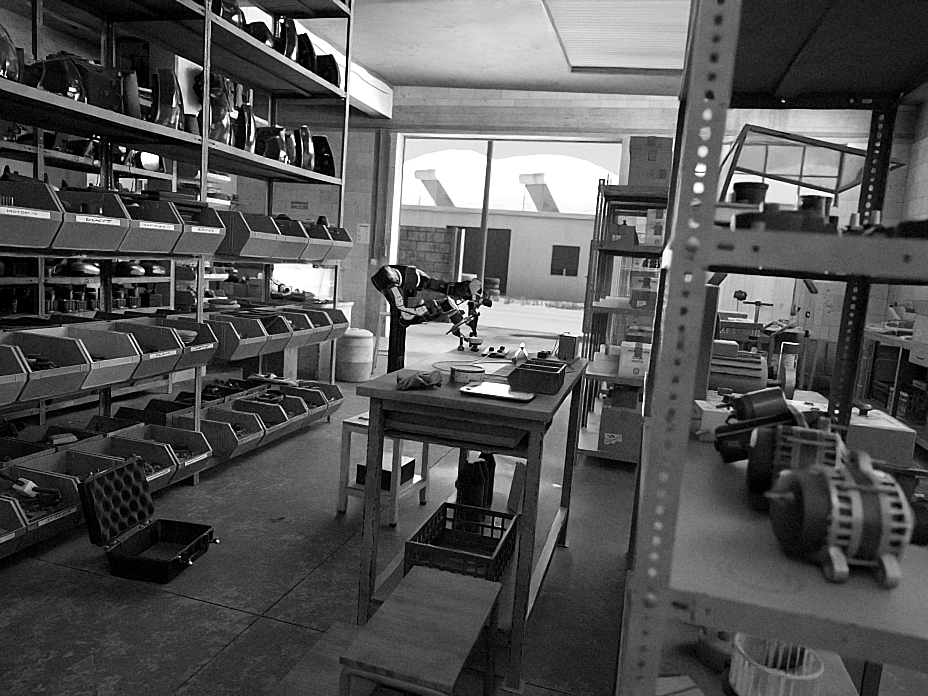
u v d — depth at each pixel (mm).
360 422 3113
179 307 3922
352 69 8351
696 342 707
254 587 2440
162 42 3667
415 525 3114
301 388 4571
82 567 2489
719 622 733
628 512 3496
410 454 4223
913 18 1022
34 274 4118
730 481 1154
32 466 2756
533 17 6330
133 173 5105
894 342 5665
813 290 7696
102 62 3302
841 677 1285
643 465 1210
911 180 7757
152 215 2902
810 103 1456
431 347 9332
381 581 2183
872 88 1390
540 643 2220
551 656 2151
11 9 7587
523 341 10922
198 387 3372
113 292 4957
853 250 658
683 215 698
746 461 1290
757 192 1181
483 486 2600
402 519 3173
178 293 5651
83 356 2489
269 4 4474
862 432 1645
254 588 2433
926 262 642
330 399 4678
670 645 1351
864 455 864
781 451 1006
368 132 9809
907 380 6743
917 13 1003
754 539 902
